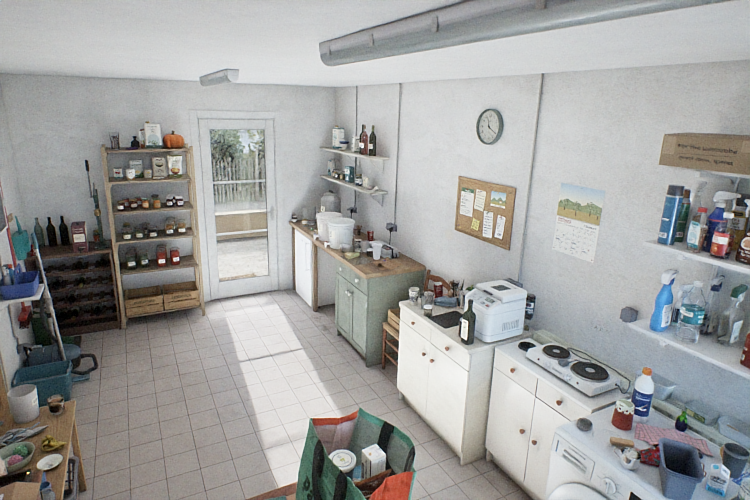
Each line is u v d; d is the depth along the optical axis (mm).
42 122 4496
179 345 4604
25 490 1699
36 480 1822
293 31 1489
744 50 1700
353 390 3939
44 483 2107
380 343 4295
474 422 3074
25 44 2003
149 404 3694
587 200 2714
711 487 1852
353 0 1037
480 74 3129
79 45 1995
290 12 1186
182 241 5347
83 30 1567
